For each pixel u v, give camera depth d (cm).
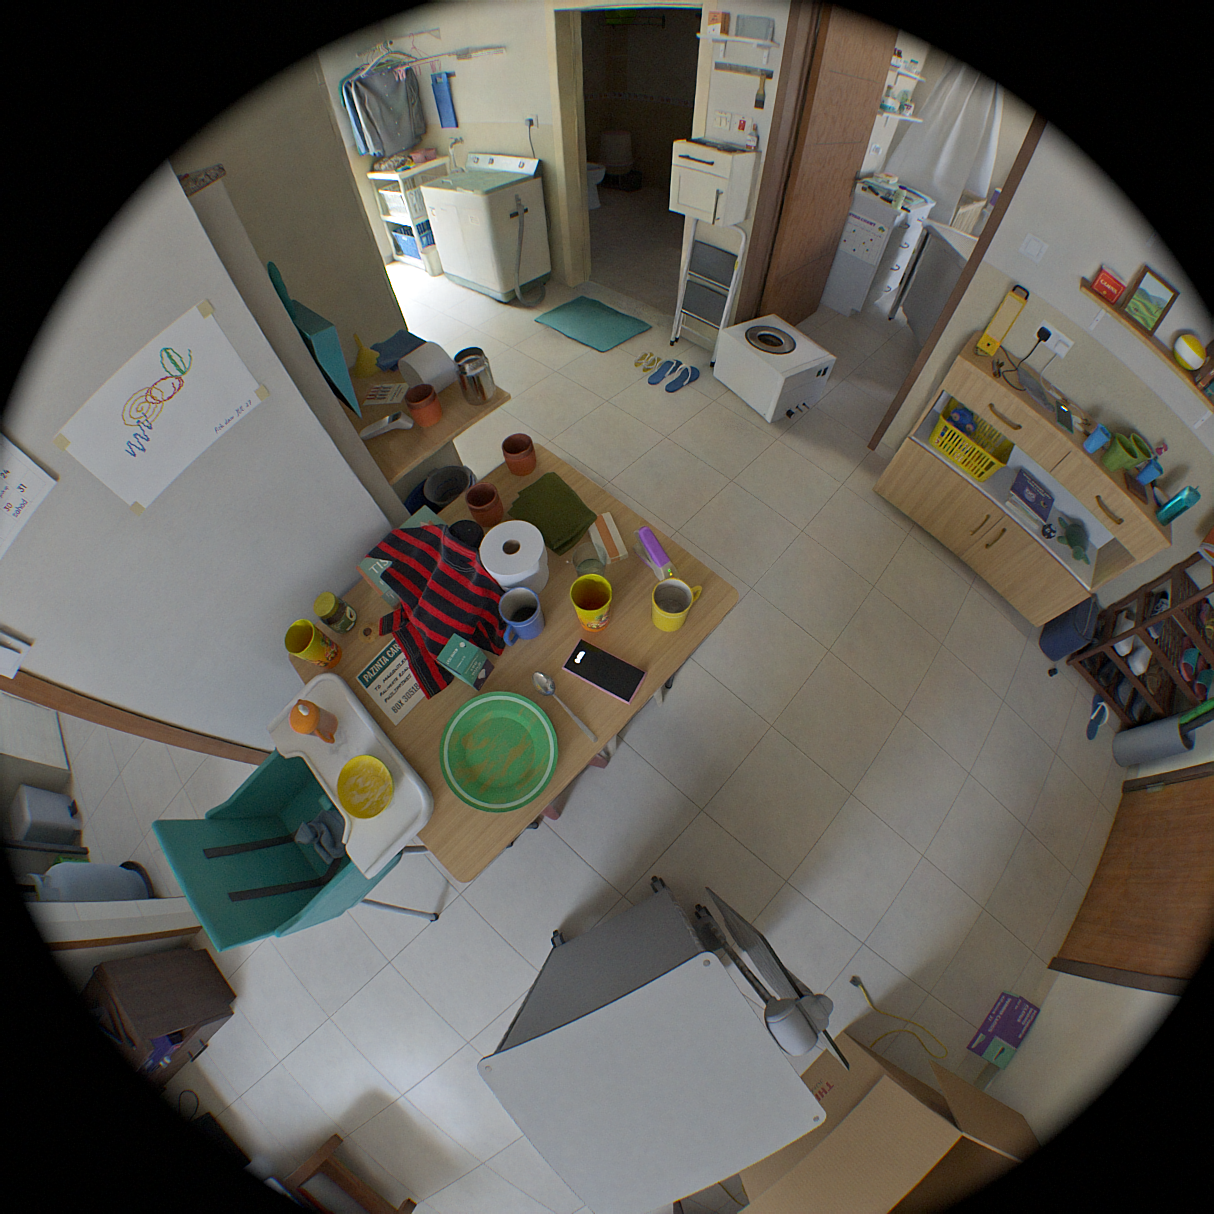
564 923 139.0
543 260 254.6
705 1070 55.9
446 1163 98.2
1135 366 92.4
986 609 184.3
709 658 174.7
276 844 88.2
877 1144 64.2
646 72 253.5
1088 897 129.2
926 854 145.7
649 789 156.6
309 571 92.2
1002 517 156.6
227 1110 92.3
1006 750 159.7
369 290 107.4
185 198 27.9
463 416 107.4
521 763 87.9
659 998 61.0
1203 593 96.9
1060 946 125.1
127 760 150.1
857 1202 52.2
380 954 131.2
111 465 42.7
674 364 229.7
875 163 209.2
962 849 145.5
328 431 78.0
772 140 124.1
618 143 310.9
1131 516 108.1
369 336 119.1
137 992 77.5
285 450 69.4
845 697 169.1
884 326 269.1
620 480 206.0
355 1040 116.8
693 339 245.9
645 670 95.7
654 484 205.3
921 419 157.3
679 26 196.8
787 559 191.5
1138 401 99.3
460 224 220.2
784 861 146.9
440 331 256.0
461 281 270.3
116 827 137.0
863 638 178.3
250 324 49.1
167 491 54.0
